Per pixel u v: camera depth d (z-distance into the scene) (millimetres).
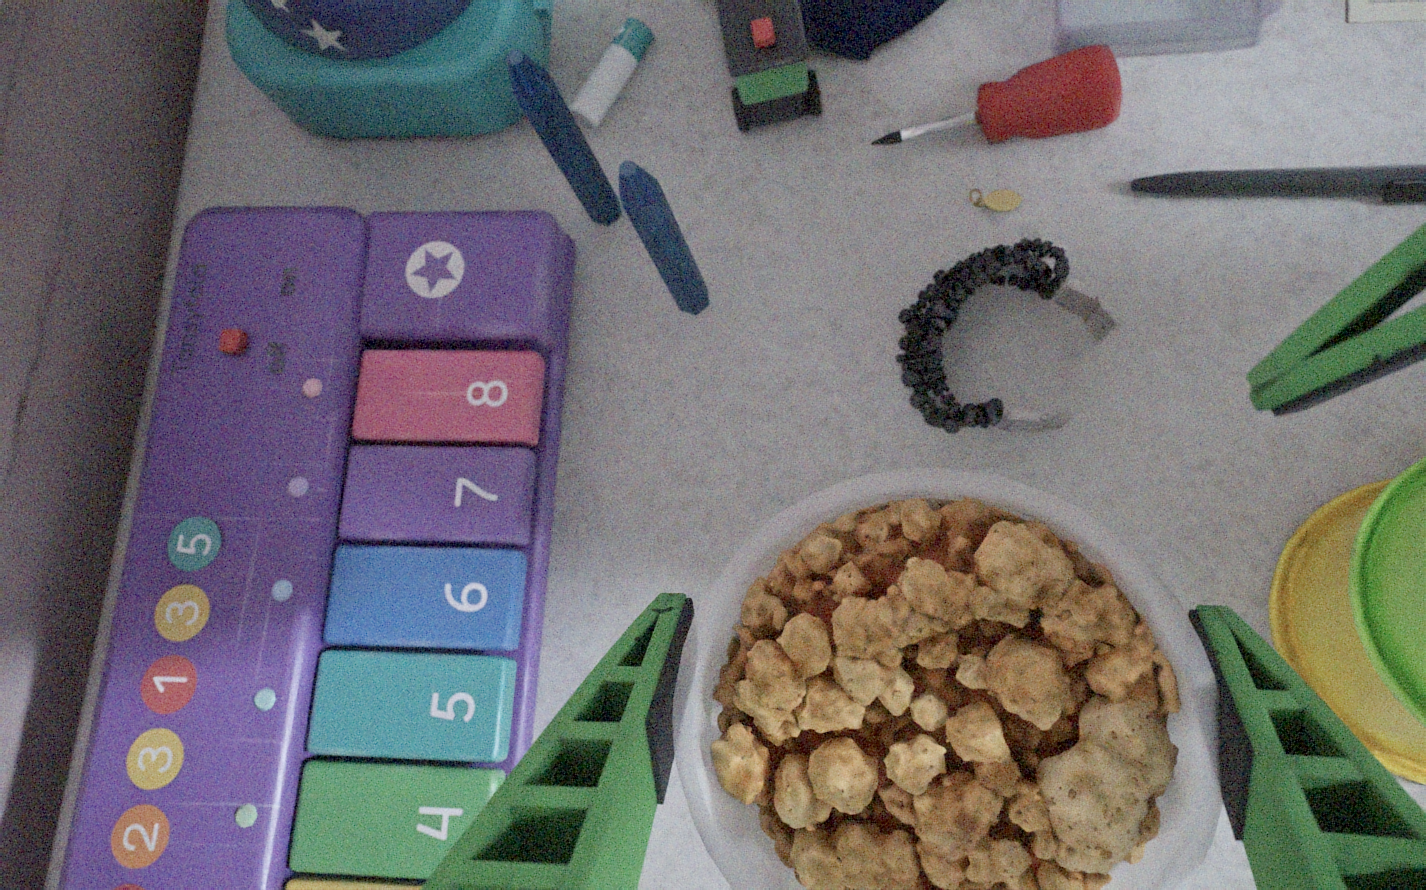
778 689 162
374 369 442
